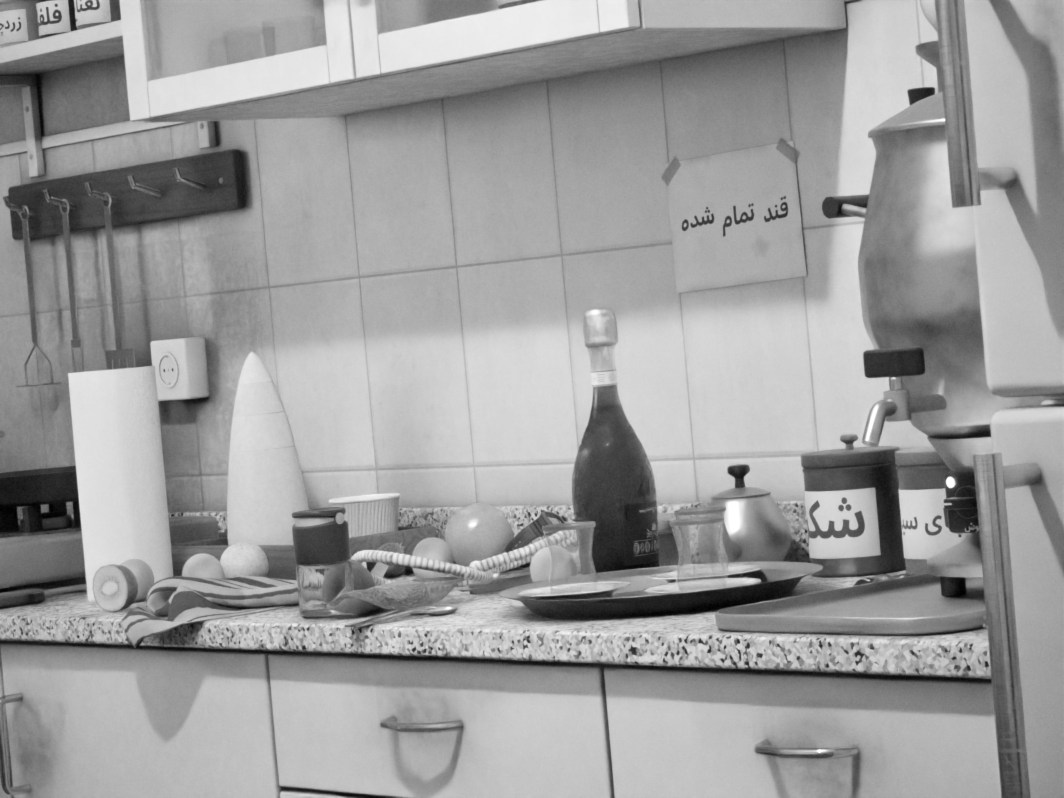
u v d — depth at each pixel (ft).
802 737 9.133
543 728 10.007
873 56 11.120
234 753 11.312
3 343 15.669
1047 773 7.938
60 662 12.151
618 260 12.207
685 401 11.984
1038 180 7.812
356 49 11.632
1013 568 7.970
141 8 12.678
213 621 11.253
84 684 12.033
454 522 12.248
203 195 14.159
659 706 9.587
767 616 9.213
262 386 13.228
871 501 10.809
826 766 9.069
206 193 14.140
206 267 14.299
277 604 11.579
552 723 9.971
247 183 14.010
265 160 13.895
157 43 12.641
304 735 10.982
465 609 10.849
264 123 13.880
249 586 11.813
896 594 9.955
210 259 14.270
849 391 11.333
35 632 12.147
